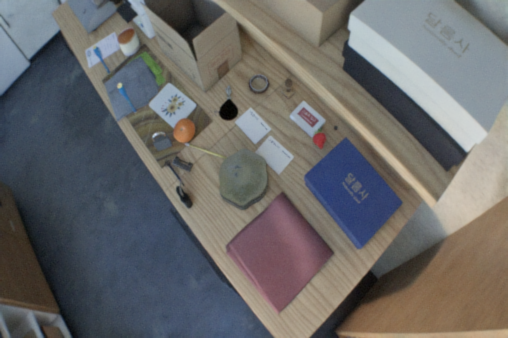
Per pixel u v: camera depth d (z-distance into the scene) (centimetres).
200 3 110.9
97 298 178.2
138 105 112.3
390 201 89.4
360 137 102.0
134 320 173.1
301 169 101.0
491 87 38.2
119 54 122.9
